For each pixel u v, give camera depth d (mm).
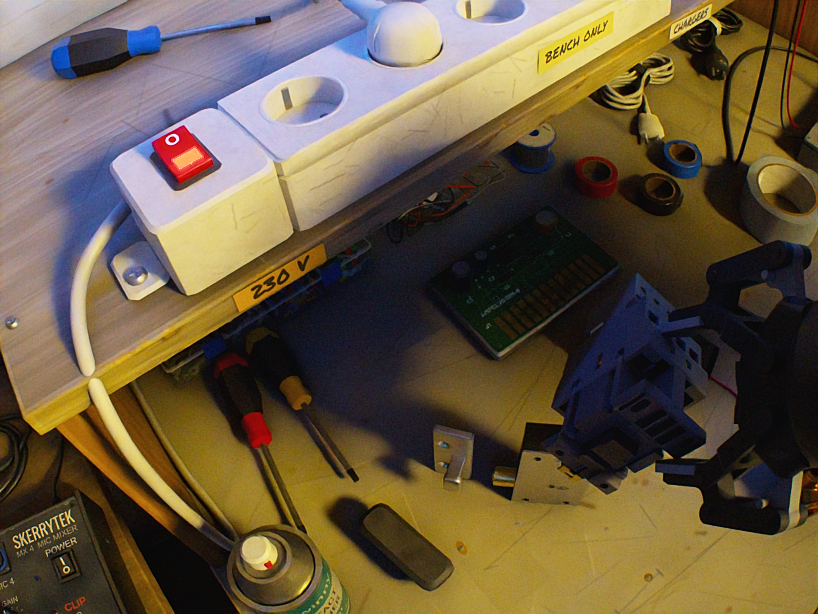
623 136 756
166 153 295
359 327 642
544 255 637
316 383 607
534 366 574
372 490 524
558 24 338
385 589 462
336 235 320
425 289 658
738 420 257
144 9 541
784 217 564
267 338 617
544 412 540
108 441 340
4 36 513
